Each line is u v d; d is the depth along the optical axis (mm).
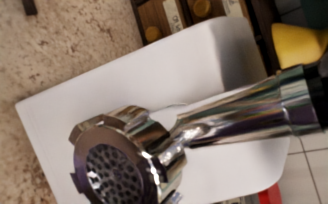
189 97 237
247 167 237
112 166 168
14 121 290
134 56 242
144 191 154
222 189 245
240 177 239
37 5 353
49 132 277
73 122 269
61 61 360
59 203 290
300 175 595
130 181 164
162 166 144
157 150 154
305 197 596
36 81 323
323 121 153
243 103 175
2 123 279
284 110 158
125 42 484
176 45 232
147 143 152
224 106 184
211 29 227
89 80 256
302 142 584
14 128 288
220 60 229
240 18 280
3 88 289
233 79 232
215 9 437
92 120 180
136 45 510
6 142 277
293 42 405
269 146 244
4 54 300
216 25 228
